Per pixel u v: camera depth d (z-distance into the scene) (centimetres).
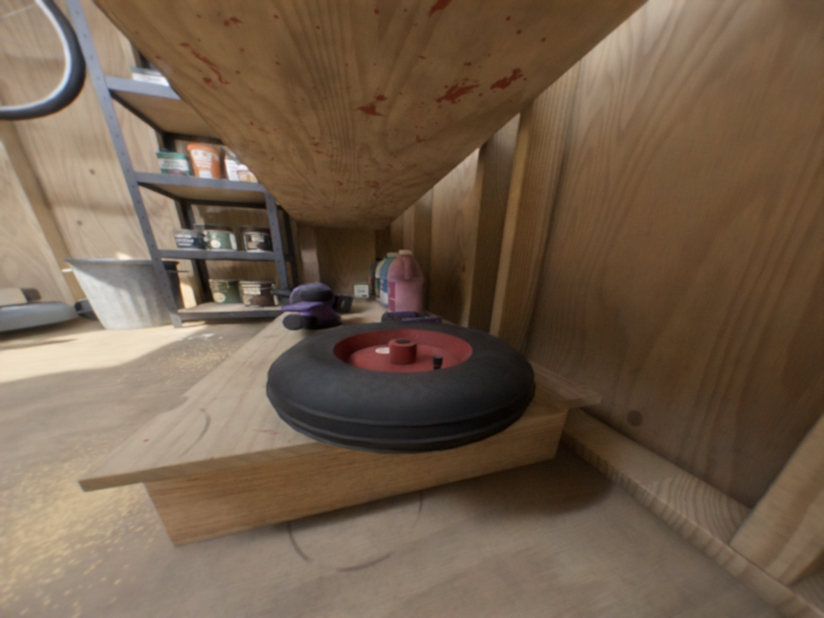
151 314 121.2
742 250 28.2
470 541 27.8
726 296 29.7
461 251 92.2
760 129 26.4
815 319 24.2
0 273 133.7
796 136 24.4
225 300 142.1
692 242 32.1
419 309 84.0
